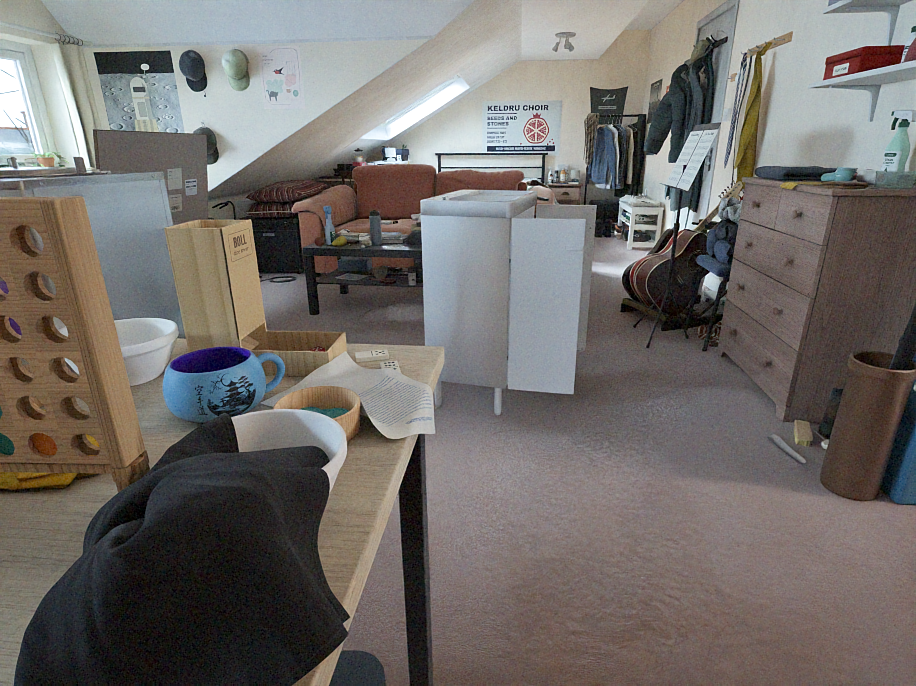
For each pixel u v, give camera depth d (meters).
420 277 3.465
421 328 3.280
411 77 4.325
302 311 3.635
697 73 4.277
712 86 4.202
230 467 0.313
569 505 1.655
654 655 1.167
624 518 1.597
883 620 1.248
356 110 4.334
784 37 3.091
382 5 3.431
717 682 1.107
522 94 6.779
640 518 1.596
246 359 0.662
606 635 1.215
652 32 6.338
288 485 0.339
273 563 0.286
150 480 0.348
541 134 6.916
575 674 1.126
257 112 3.888
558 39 5.359
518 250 1.930
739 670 1.132
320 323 3.383
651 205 5.567
